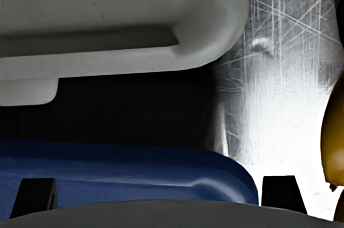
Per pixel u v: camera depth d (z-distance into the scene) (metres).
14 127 0.440
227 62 0.397
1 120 0.437
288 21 0.378
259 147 0.430
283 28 0.381
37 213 0.063
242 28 0.266
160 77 0.407
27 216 0.063
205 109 0.417
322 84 0.399
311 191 0.447
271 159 0.435
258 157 0.435
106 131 0.434
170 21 0.273
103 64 0.280
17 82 0.290
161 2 0.271
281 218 0.061
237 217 0.059
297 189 0.091
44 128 0.438
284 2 0.372
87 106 0.424
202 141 0.432
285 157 0.433
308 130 0.419
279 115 0.415
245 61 0.395
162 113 0.422
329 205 0.453
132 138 0.436
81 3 0.274
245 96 0.409
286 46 0.387
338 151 0.329
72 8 0.276
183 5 0.270
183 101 0.416
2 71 0.287
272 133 0.423
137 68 0.280
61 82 0.416
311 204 0.454
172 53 0.274
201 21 0.267
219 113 0.418
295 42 0.385
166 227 0.057
